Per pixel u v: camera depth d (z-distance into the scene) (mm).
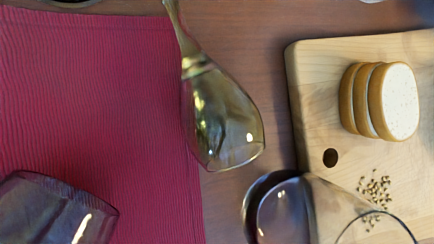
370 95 240
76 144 197
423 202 316
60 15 192
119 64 207
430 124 320
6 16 183
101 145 204
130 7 212
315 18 280
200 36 234
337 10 291
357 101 250
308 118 255
